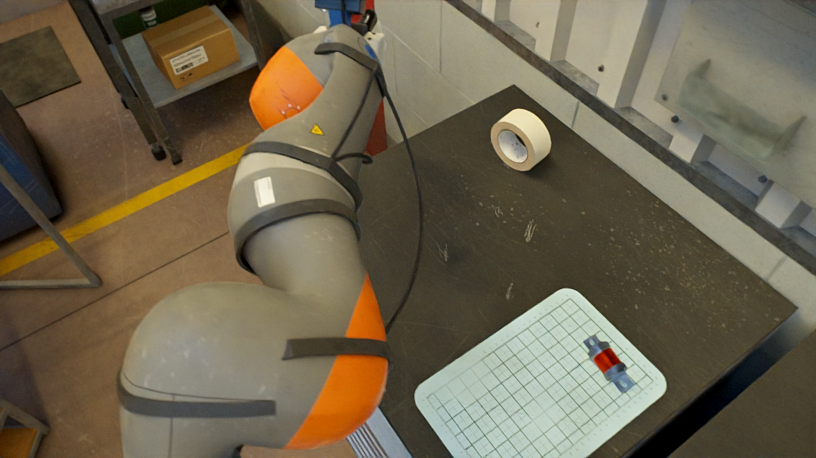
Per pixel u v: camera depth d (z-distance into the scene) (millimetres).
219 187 2502
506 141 1257
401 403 962
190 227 2379
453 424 935
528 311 1050
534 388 965
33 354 2066
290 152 604
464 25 1501
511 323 1037
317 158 603
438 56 1685
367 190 1240
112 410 1933
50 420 1921
